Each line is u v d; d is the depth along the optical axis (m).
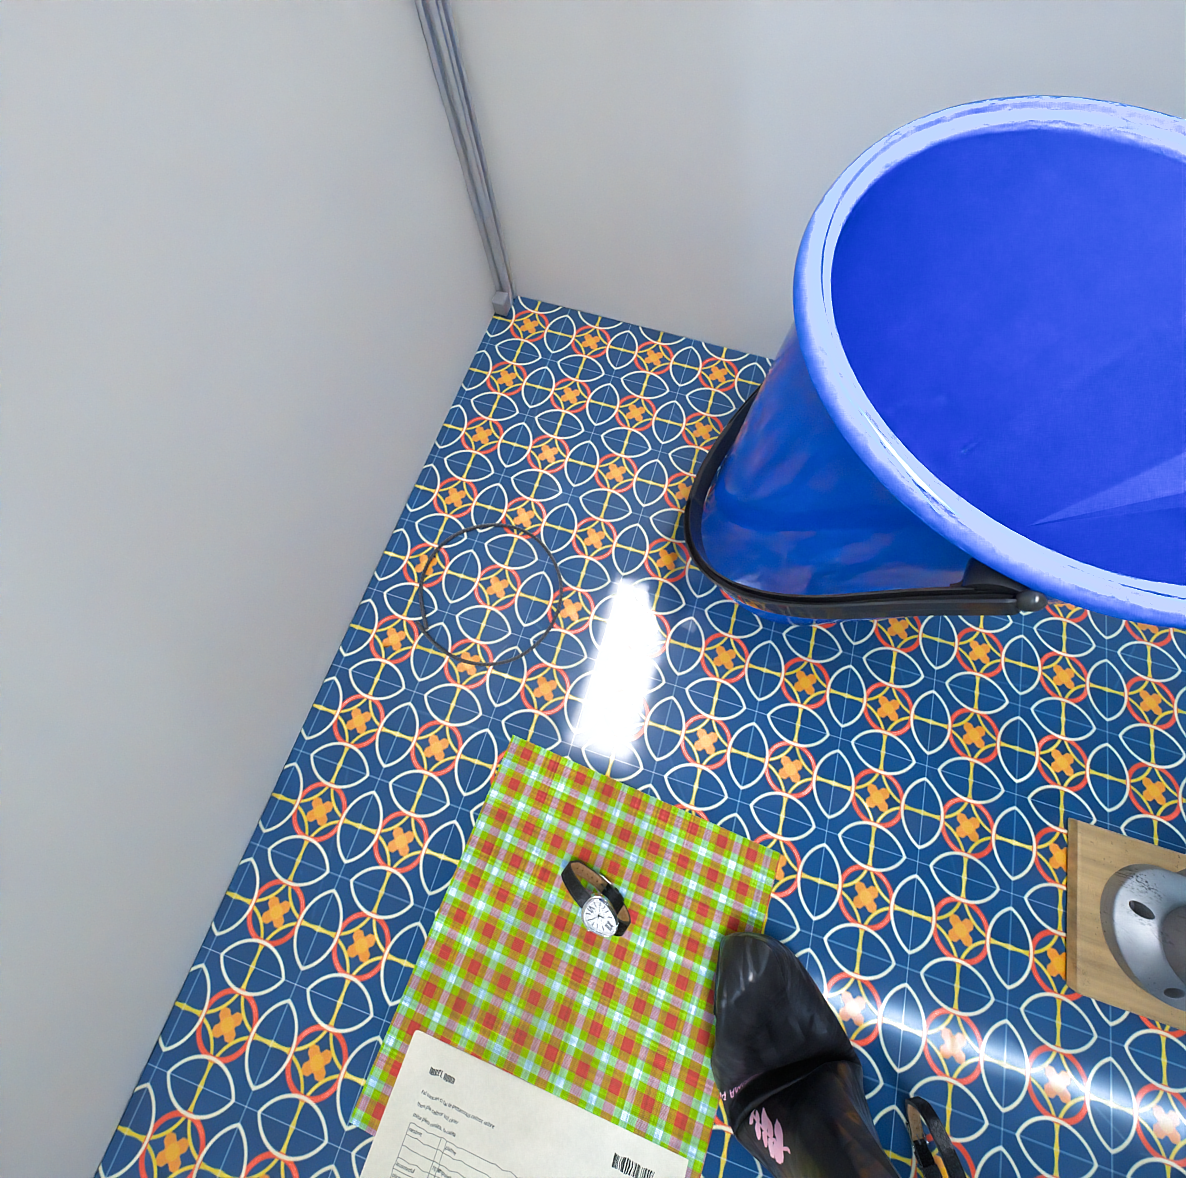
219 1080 0.299
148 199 0.171
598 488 0.420
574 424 0.440
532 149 0.336
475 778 0.351
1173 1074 0.299
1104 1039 0.304
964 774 0.351
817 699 0.367
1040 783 0.349
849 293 0.244
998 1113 0.294
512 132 0.329
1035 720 0.362
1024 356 0.254
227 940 0.321
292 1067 0.301
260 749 0.321
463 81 0.302
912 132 0.171
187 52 0.169
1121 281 0.207
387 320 0.319
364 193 0.268
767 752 0.356
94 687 0.202
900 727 0.361
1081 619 0.385
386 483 0.376
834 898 0.328
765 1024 0.274
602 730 0.360
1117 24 0.206
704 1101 0.294
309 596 0.324
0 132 0.133
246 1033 0.306
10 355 0.148
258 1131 0.292
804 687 0.370
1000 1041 0.304
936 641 0.380
